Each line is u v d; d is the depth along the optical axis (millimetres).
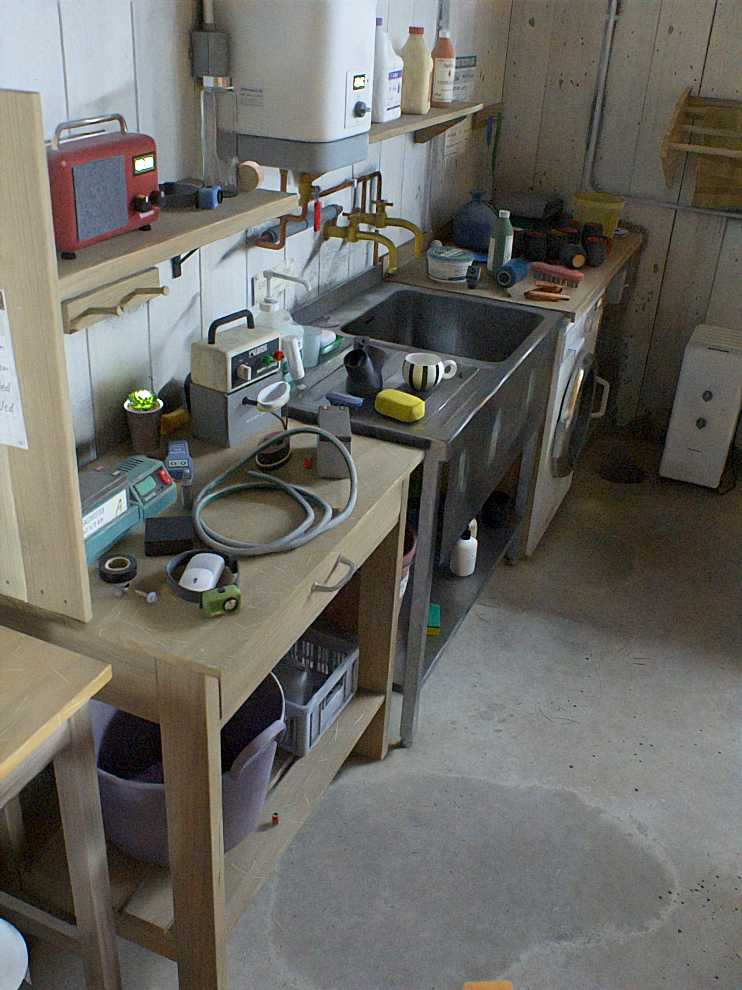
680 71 3637
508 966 1989
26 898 1948
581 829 2324
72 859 1517
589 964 2002
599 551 3467
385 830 2289
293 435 2121
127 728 2084
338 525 1792
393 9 2783
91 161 1425
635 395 4240
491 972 1974
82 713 1389
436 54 2856
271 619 1536
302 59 1949
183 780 1559
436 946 2021
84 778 1435
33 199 1187
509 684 2788
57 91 1632
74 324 1785
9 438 1377
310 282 2707
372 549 2028
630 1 3605
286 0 1910
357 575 2511
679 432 3749
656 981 1975
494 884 2169
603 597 3209
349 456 1883
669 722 2680
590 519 3669
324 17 1913
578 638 3001
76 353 1844
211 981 1781
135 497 1737
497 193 4108
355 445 2095
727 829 2347
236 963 1960
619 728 2648
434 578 2890
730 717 2712
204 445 2054
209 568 1596
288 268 2549
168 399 2179
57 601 1490
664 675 2863
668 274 3968
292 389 2316
